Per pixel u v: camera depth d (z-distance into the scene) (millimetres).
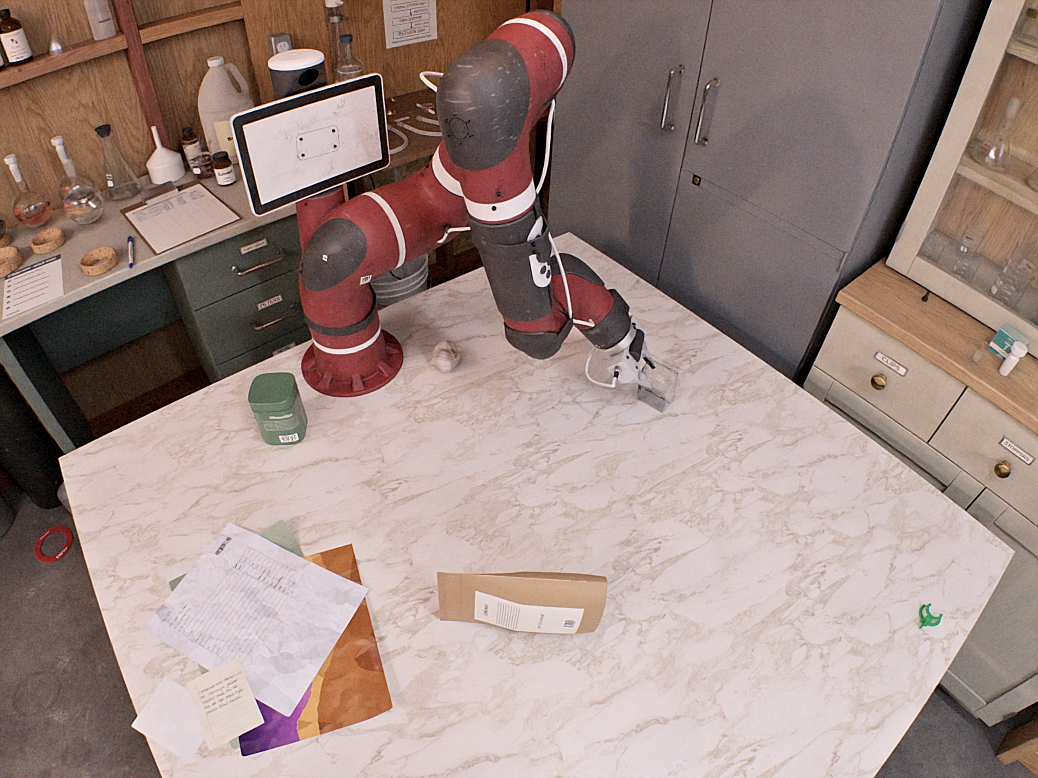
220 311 1545
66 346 1704
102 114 1514
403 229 966
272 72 802
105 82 1468
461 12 1948
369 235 936
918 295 1200
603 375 1241
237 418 1137
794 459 1098
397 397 1185
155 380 2138
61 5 1274
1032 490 1015
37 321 1598
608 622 879
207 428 1118
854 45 962
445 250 2613
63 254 1334
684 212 1478
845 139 1069
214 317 1543
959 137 1010
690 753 747
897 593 905
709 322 1582
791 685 808
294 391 1050
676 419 1162
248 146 817
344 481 1044
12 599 1577
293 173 893
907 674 810
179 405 1157
